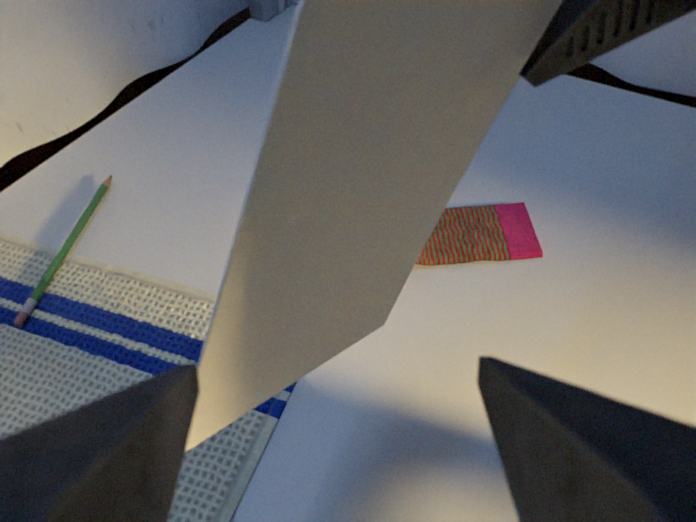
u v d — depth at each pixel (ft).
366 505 1.112
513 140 1.811
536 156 1.754
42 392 1.304
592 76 3.939
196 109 2.023
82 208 1.718
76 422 0.236
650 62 1.891
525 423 0.260
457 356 1.315
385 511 1.102
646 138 1.780
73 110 1.951
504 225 1.548
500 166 1.734
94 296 1.480
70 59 1.866
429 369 1.297
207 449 1.193
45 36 1.765
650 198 1.609
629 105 1.894
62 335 1.405
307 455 1.183
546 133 1.824
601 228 1.546
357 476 1.149
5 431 1.247
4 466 0.192
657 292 1.399
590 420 0.224
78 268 1.547
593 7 0.440
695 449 0.194
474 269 1.479
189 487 1.144
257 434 1.208
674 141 1.763
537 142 1.797
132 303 1.457
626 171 1.687
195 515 1.108
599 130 1.818
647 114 1.857
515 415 0.274
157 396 0.271
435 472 1.145
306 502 1.122
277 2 2.421
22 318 1.419
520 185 1.674
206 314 1.421
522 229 1.535
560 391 0.265
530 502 0.256
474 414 1.221
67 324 1.426
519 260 1.490
